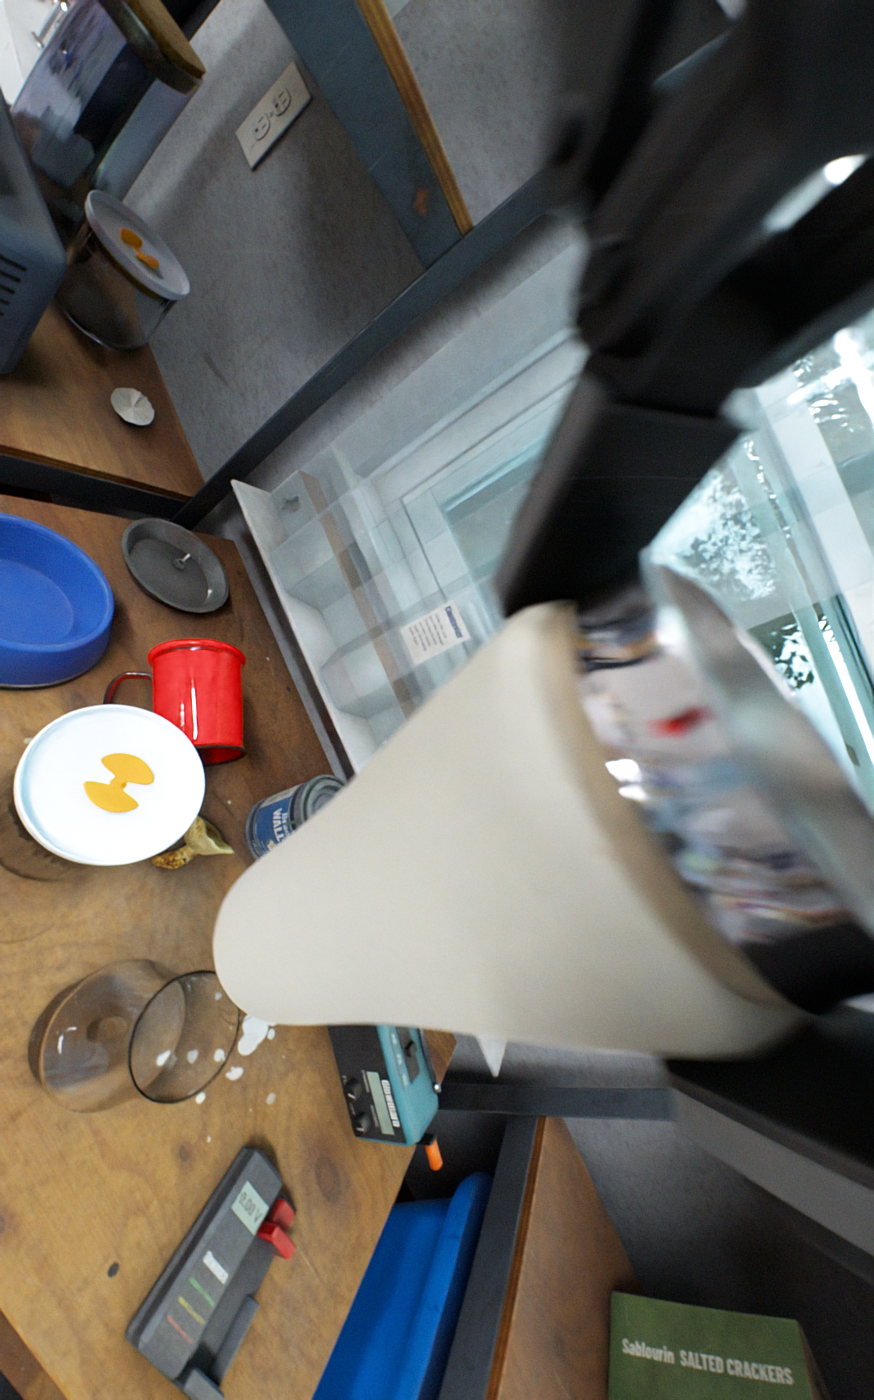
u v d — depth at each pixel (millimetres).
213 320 553
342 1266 364
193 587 509
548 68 358
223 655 413
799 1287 492
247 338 538
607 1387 383
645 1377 378
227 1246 283
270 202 489
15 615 333
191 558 522
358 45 205
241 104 478
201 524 627
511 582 64
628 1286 492
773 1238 494
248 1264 301
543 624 53
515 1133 480
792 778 70
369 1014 84
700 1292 551
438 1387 339
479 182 401
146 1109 296
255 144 477
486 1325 325
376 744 527
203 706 383
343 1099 435
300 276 493
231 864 429
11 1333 503
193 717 376
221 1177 318
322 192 463
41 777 241
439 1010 61
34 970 274
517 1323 325
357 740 497
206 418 587
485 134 390
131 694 403
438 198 305
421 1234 461
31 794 233
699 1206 525
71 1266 229
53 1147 247
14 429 350
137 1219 266
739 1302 530
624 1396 371
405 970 60
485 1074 618
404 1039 426
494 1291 346
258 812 458
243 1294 290
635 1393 370
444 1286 389
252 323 531
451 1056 600
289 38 192
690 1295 558
